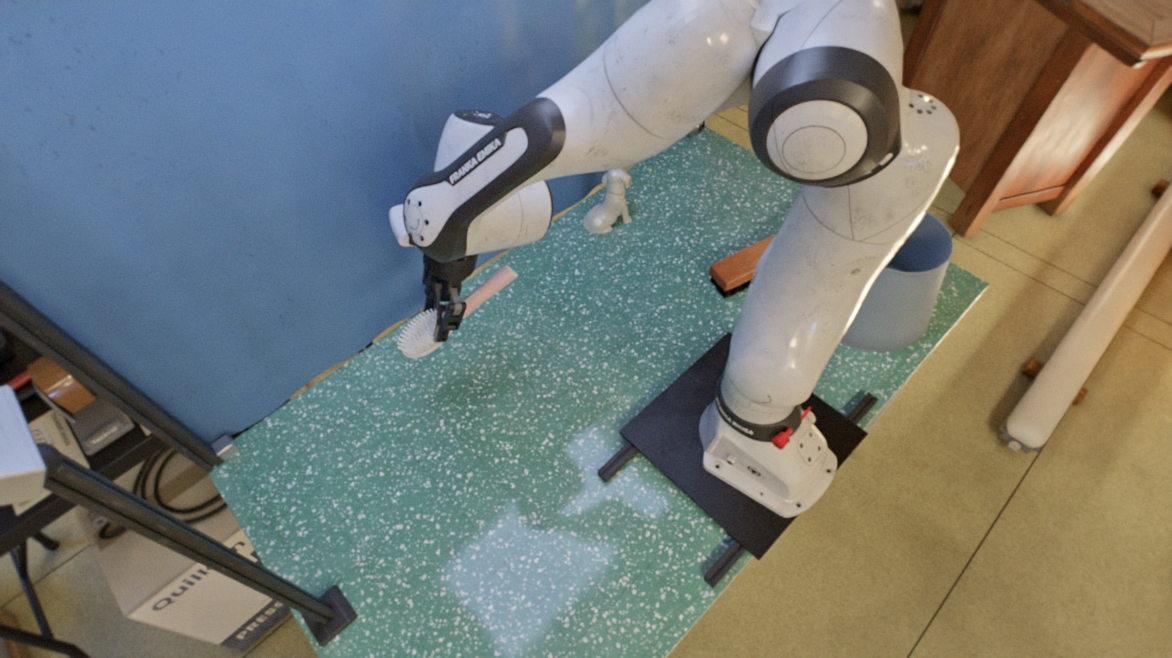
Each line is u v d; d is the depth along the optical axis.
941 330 1.157
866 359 1.127
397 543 0.966
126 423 1.150
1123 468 1.792
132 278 0.798
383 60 0.865
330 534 0.979
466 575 0.933
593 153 0.560
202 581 1.323
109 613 1.673
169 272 0.832
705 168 1.451
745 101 0.522
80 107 0.660
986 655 1.529
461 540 0.965
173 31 0.674
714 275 1.208
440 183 0.642
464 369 1.150
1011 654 1.528
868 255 0.575
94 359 0.799
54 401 1.133
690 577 0.918
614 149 0.557
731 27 0.464
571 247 1.321
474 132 0.722
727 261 1.209
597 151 0.559
